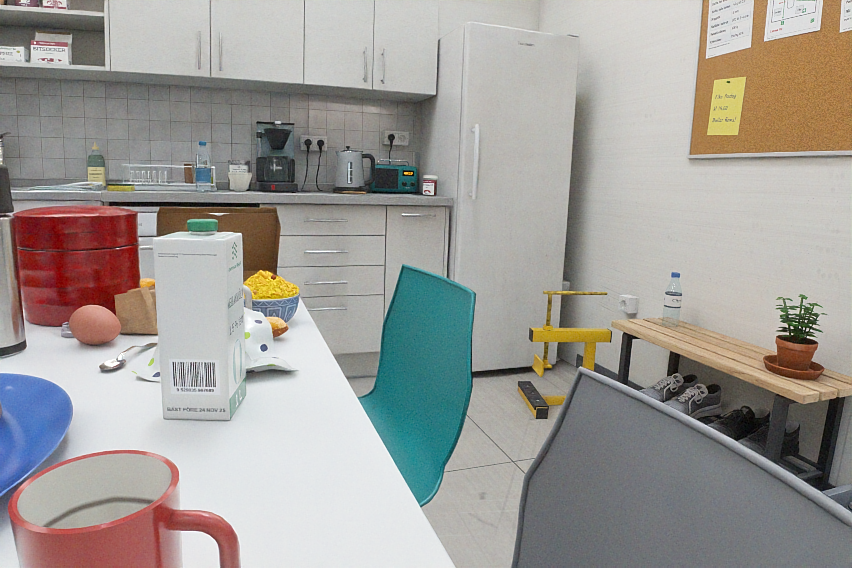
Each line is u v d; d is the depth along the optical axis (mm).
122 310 851
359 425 578
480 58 2519
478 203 2642
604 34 2725
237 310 597
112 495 319
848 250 1637
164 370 561
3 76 2468
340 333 2641
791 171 1811
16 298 742
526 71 2603
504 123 2613
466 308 953
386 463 501
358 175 2813
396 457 1061
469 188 2614
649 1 2415
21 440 489
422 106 3096
